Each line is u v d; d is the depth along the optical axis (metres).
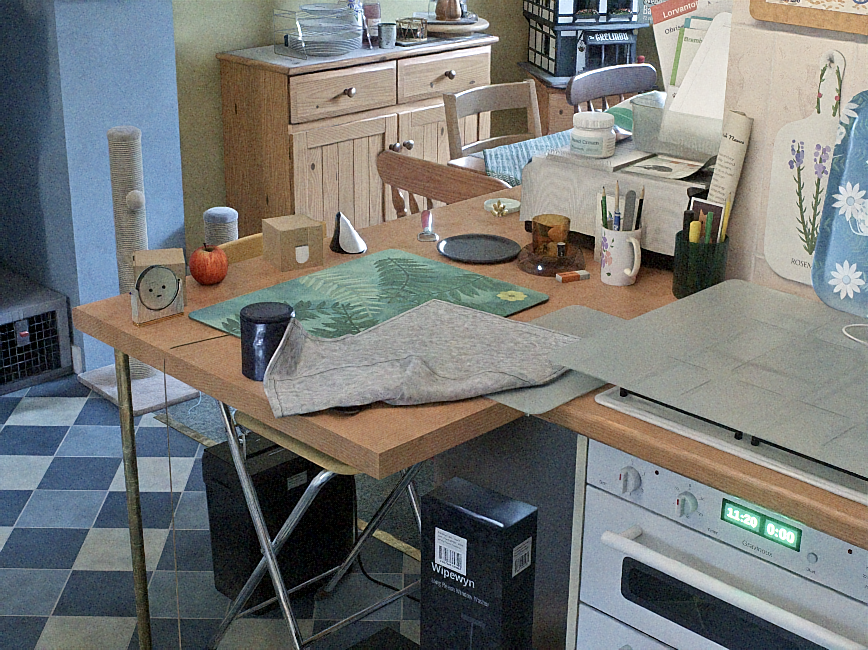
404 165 3.445
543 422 2.753
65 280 4.259
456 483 2.282
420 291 2.400
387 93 4.940
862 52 2.150
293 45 4.831
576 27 5.615
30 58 4.068
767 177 2.336
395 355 2.113
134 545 2.521
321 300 2.352
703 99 2.606
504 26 5.950
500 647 2.219
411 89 5.019
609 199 2.524
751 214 2.378
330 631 2.626
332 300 2.353
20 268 4.463
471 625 2.246
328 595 3.144
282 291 2.393
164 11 4.164
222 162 5.044
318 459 2.415
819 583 1.760
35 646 2.936
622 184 2.531
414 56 5.004
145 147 4.248
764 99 2.301
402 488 2.794
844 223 2.213
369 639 2.511
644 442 1.876
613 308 2.349
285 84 4.635
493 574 2.180
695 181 2.463
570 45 5.690
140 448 3.844
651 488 1.921
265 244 2.557
